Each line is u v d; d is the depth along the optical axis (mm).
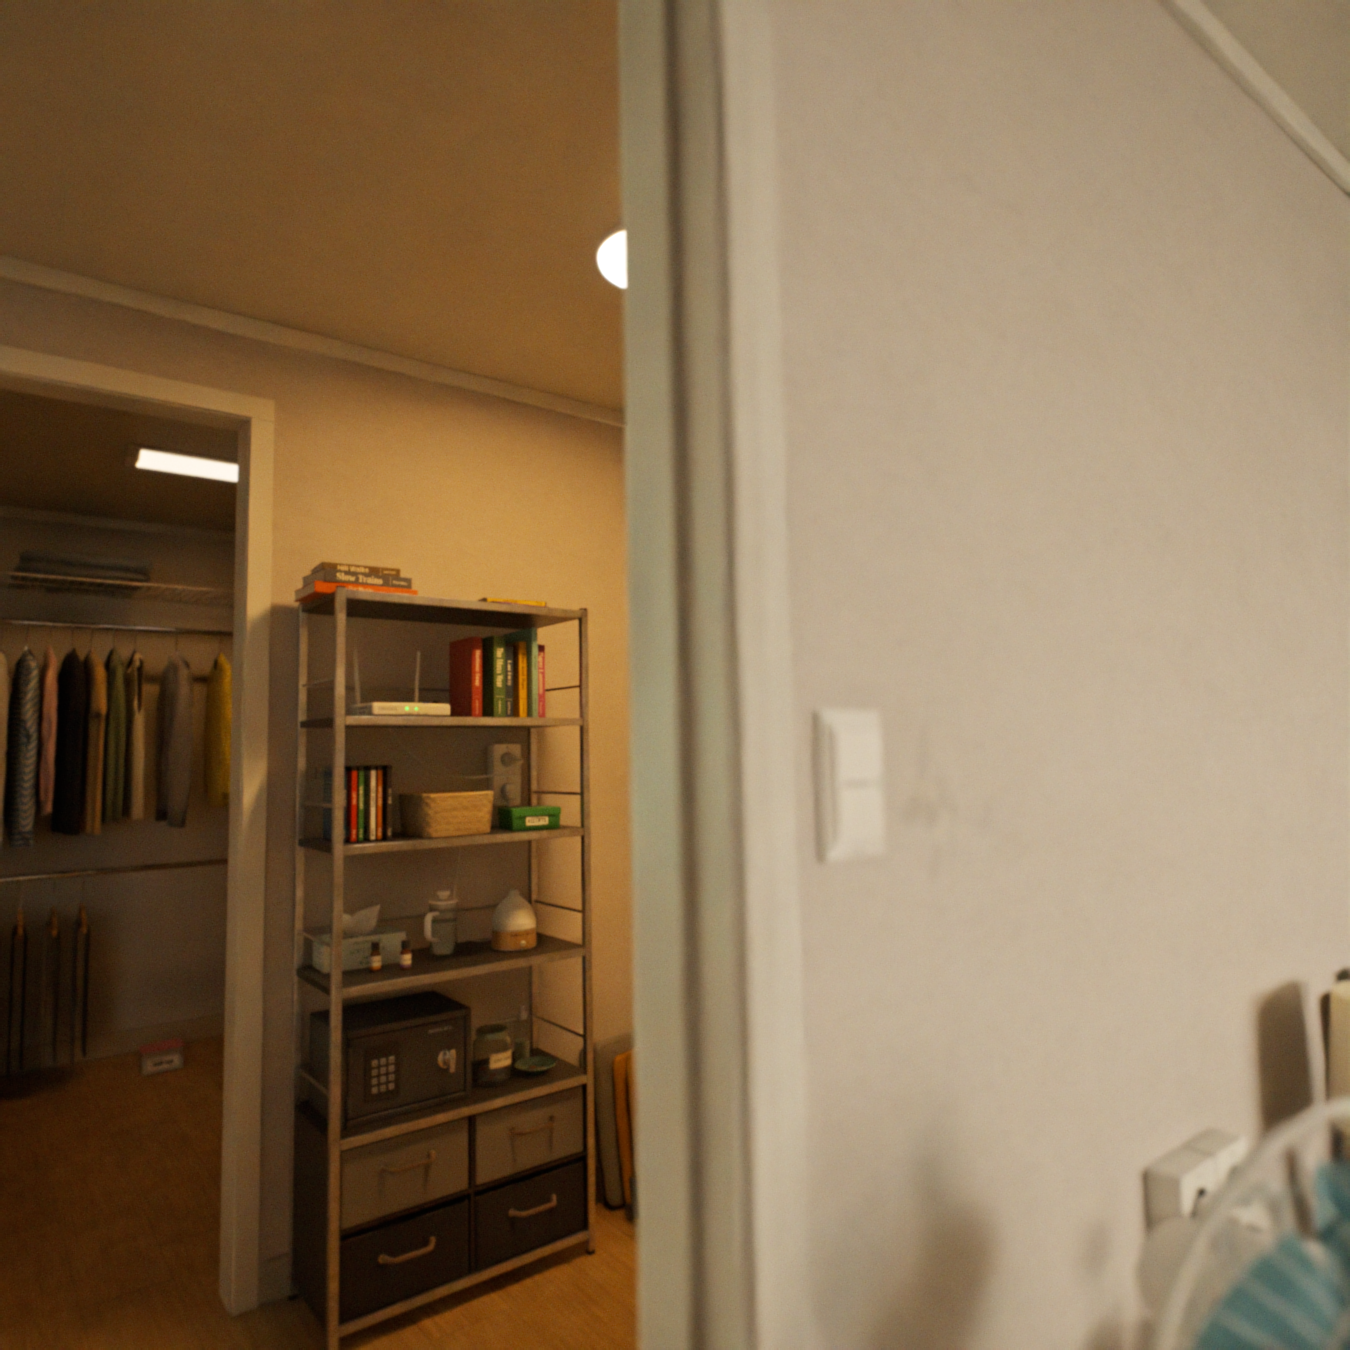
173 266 2007
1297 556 1434
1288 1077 1250
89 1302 2110
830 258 805
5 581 3644
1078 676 1001
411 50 1407
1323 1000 1348
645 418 784
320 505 2329
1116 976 997
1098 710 1021
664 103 761
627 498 808
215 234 1888
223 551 4344
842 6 846
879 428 827
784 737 703
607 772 2789
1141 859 1052
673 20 775
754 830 679
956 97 950
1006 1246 840
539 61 1435
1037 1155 881
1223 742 1212
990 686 898
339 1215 1935
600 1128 2526
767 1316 649
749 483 705
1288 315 1502
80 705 3469
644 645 773
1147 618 1110
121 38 1370
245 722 2168
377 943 2126
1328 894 1395
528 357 2507
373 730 2364
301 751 2218
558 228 1894
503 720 2249
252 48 1395
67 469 3376
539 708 2398
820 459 775
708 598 709
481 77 1466
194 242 1916
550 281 2106
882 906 776
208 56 1409
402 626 2434
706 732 704
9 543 3837
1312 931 1344
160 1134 3059
